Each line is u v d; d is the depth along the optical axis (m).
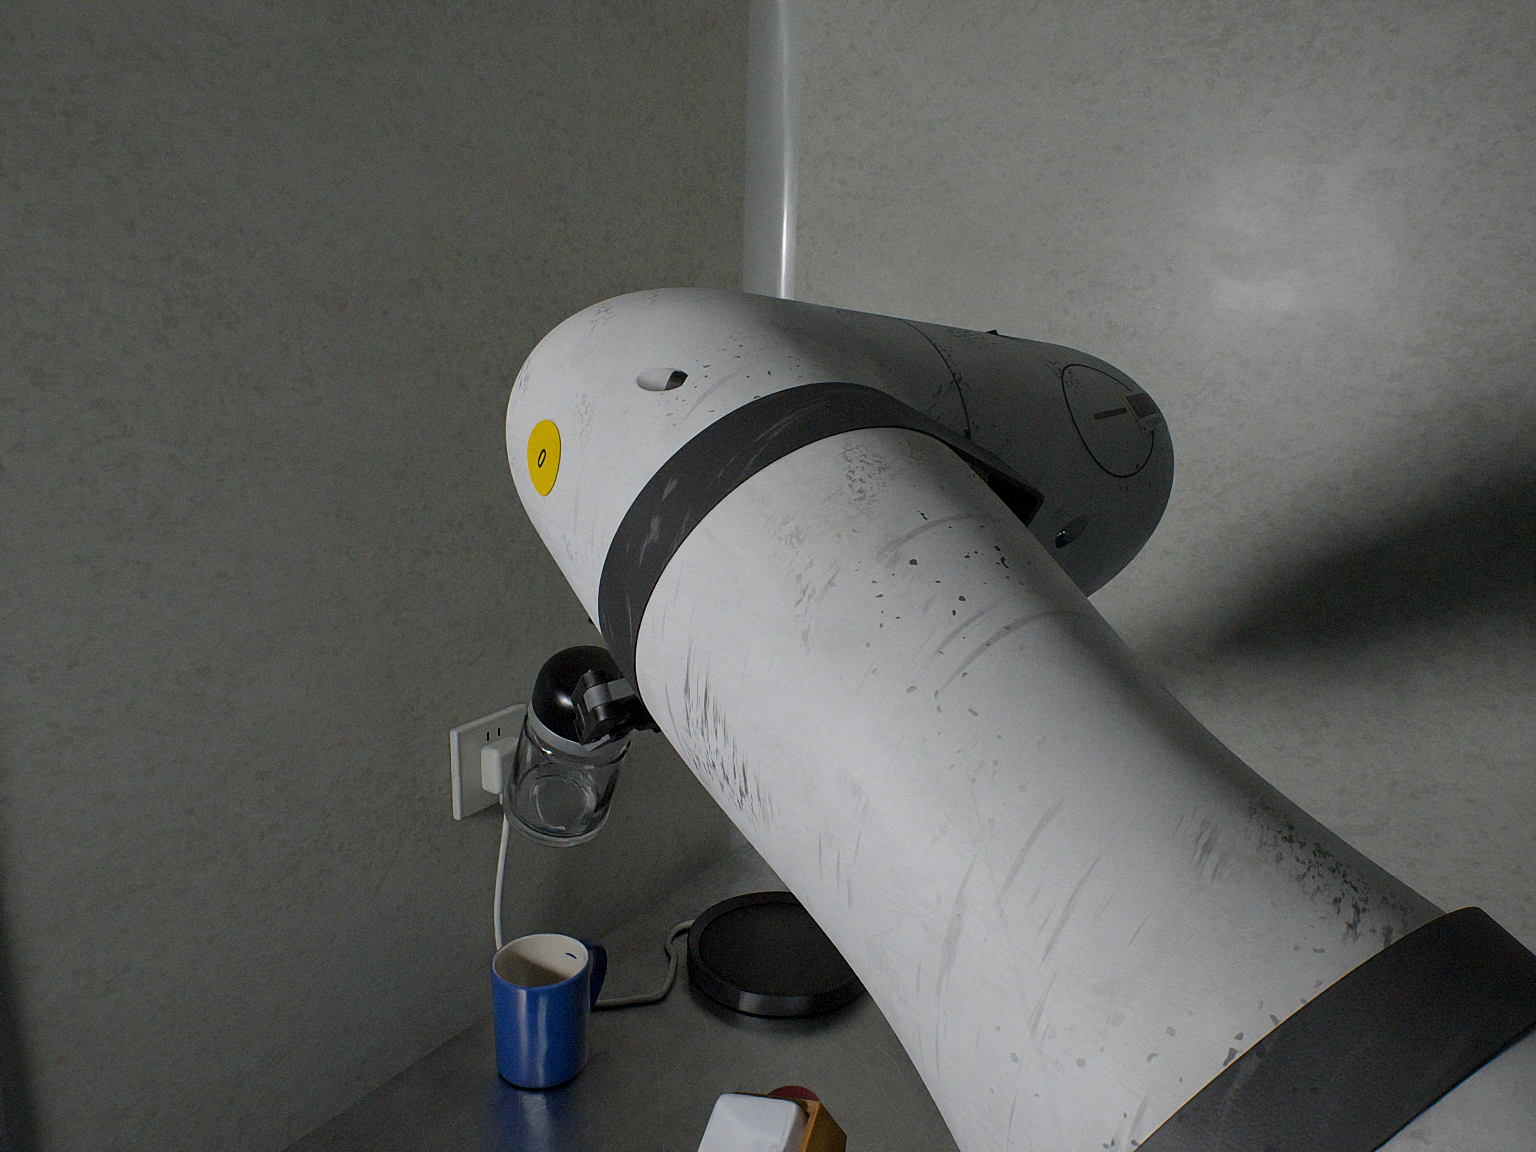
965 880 0.198
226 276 0.739
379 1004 0.950
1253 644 1.027
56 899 0.713
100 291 0.677
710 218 1.148
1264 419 0.986
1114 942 0.179
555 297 0.987
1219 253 0.981
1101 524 0.373
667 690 0.261
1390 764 0.982
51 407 0.665
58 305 0.659
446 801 0.976
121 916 0.750
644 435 0.279
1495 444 0.895
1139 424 0.384
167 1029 0.791
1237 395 0.995
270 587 0.802
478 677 0.984
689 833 1.297
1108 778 0.198
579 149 0.982
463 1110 0.890
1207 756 0.208
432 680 0.941
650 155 1.058
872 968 0.217
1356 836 1.009
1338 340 0.943
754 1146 0.777
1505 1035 0.155
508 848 1.050
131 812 0.745
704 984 1.043
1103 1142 0.167
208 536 0.758
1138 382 1.040
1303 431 0.971
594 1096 0.909
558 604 1.053
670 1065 0.948
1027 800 0.199
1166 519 1.049
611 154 1.016
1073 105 1.025
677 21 1.060
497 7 0.885
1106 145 1.016
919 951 0.202
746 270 1.212
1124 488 0.375
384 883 0.933
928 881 0.203
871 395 0.283
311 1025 0.895
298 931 0.870
